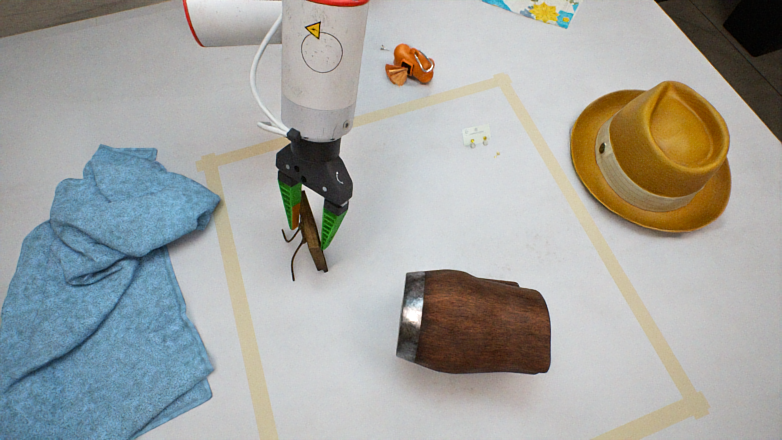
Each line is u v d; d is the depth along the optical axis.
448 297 0.510
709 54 1.997
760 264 0.676
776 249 0.687
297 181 0.559
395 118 0.782
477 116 0.788
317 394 0.583
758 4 1.894
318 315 0.629
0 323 0.614
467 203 0.712
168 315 0.616
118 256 0.621
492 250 0.677
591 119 0.786
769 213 0.715
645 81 0.832
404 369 0.599
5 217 0.684
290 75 0.418
